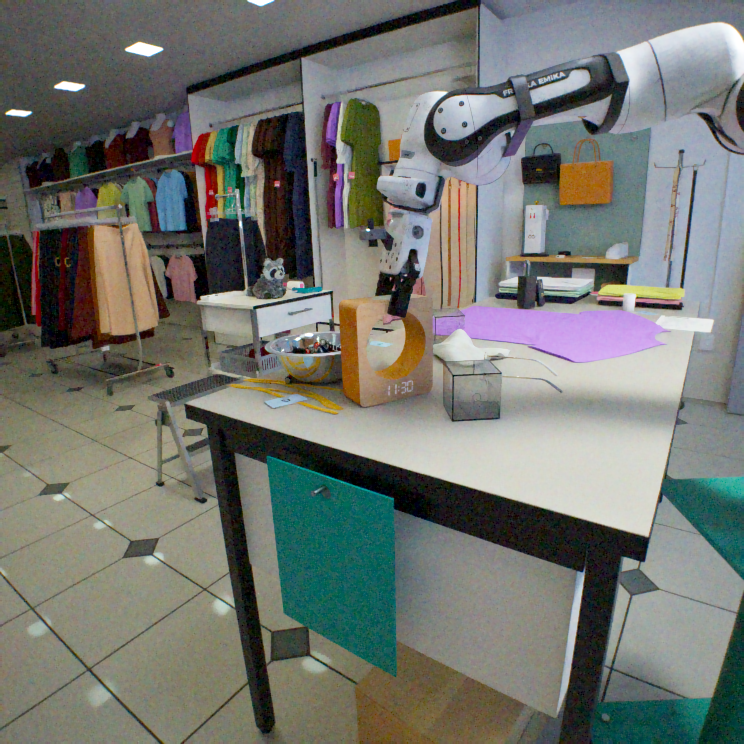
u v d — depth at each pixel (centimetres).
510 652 65.6
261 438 76.6
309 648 135.9
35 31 299.0
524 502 52.8
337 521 67.9
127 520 200.0
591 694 56.4
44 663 130.0
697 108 61.6
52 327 375.2
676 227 270.0
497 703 92.5
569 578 57.6
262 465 87.2
